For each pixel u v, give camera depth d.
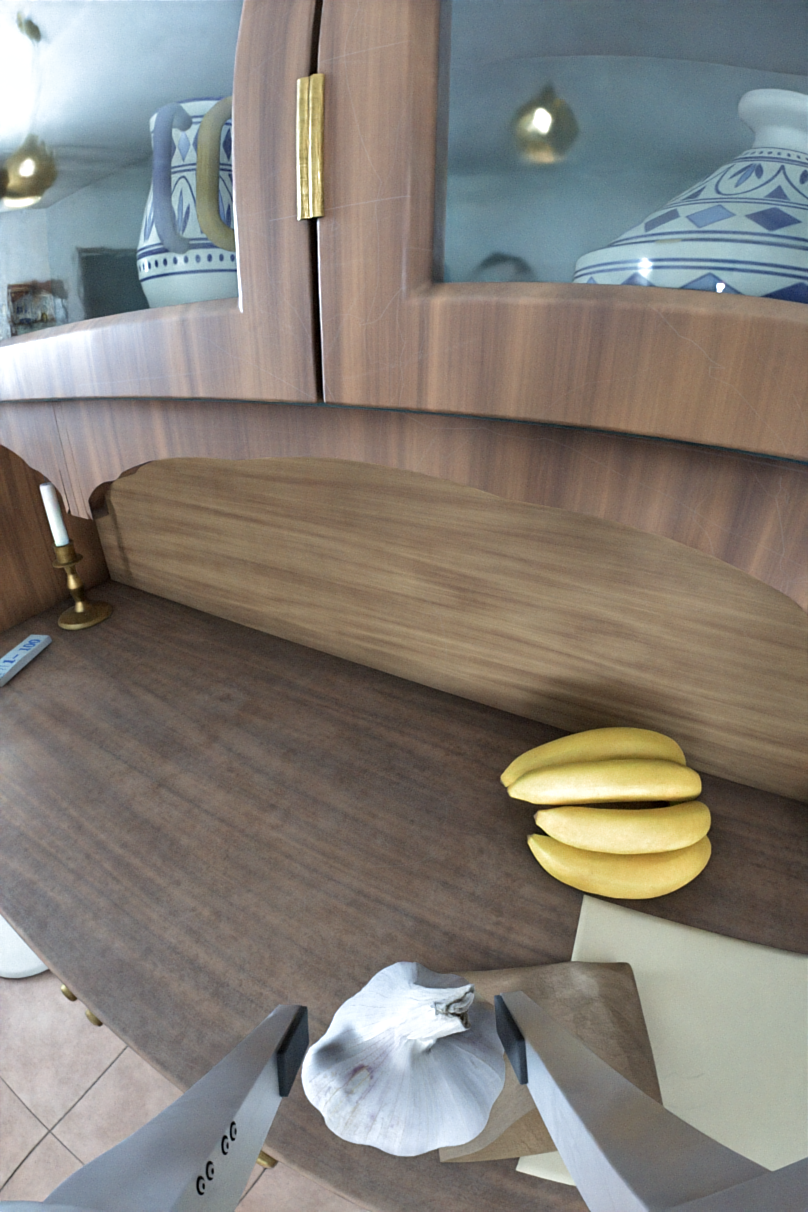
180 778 0.501
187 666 0.671
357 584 0.622
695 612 0.447
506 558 0.513
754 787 0.491
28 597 0.765
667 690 0.493
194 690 0.627
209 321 0.196
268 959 0.350
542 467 0.184
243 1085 0.083
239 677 0.652
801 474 0.145
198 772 0.509
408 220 0.146
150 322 0.211
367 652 0.666
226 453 0.254
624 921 0.376
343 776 0.511
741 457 0.152
